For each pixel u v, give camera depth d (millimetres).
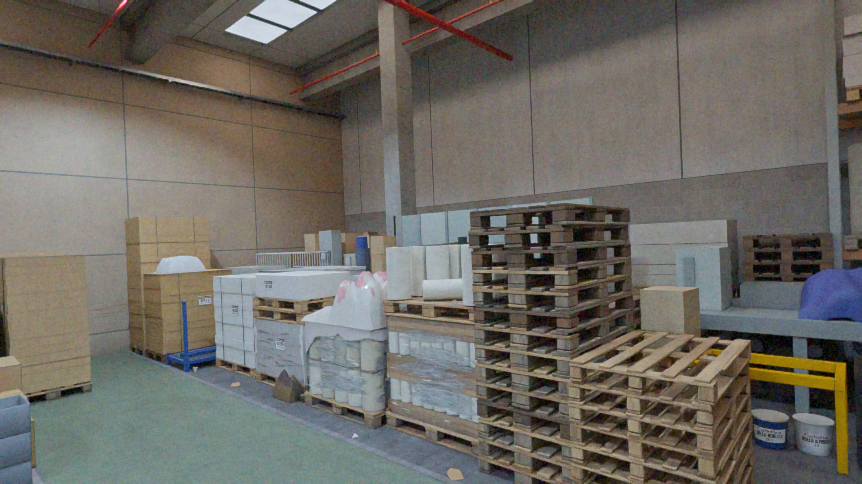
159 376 6807
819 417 3793
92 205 8333
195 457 4073
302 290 5636
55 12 8010
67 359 6006
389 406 4575
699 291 5037
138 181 8881
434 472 3643
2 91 7483
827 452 3665
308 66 11130
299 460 3938
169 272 7761
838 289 4215
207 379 6548
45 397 5862
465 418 3955
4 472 3519
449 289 4276
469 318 3870
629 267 3951
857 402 3413
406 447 4110
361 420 4728
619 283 3917
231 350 6946
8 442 3536
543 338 3540
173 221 8560
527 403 3325
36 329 5784
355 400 4767
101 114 8467
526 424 3342
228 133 10192
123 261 8666
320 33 9663
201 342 8059
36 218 7756
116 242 8591
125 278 8683
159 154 9163
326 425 4689
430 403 4231
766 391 5182
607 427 2827
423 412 4278
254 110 10652
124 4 6623
